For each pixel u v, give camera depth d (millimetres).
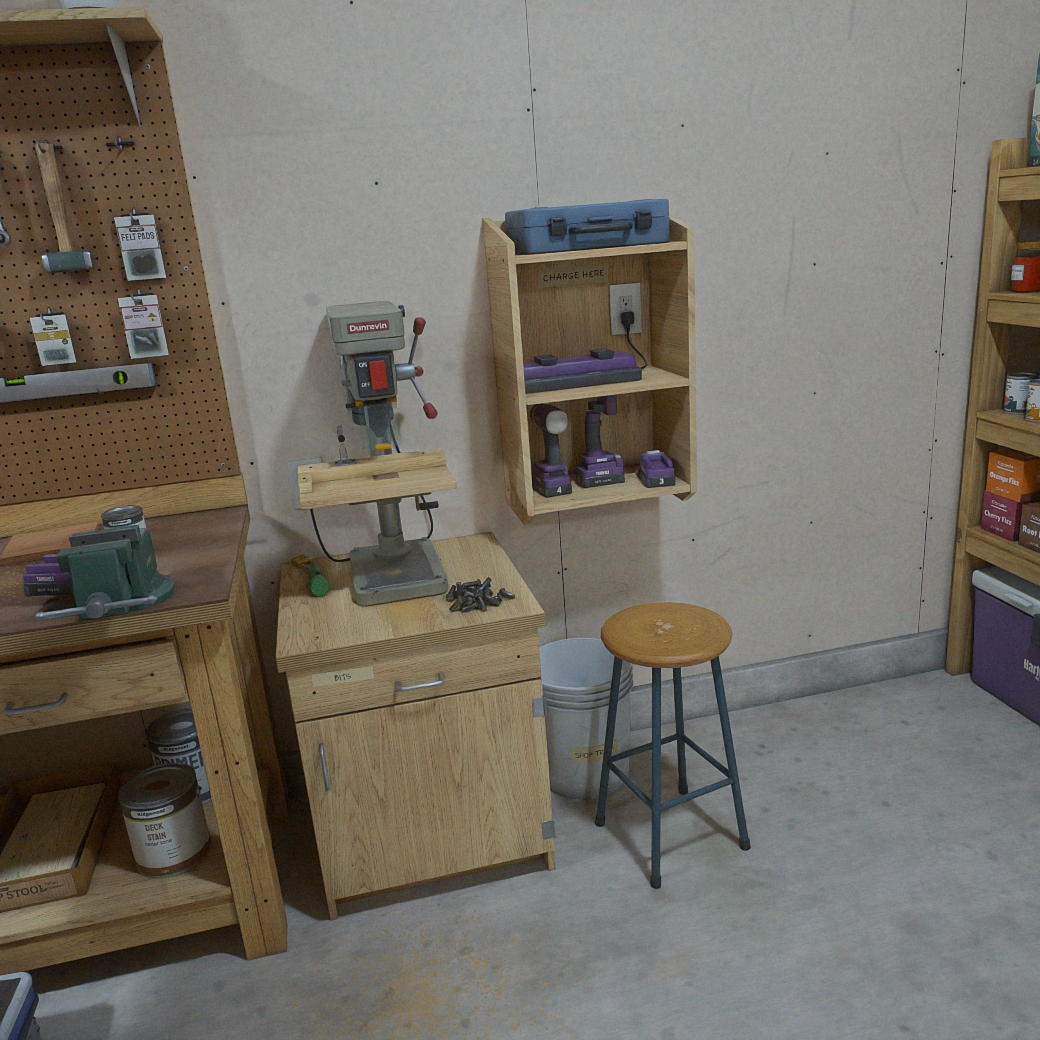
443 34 2108
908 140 2454
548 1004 1845
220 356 2208
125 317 2067
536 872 2221
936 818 2300
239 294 2175
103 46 1933
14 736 2374
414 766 2021
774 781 2498
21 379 2077
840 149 2417
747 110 2327
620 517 2595
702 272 2430
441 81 2137
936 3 2358
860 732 2694
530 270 2308
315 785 1977
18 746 2384
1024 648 2651
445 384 2359
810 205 2445
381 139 2145
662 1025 1777
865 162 2444
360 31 2066
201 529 2137
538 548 2564
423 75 2124
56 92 1938
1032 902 2008
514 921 2071
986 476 2752
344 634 1937
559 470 2309
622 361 2263
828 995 1815
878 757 2568
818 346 2578
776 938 1965
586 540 2592
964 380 2726
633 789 2180
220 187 2095
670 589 2707
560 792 2502
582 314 2375
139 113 1986
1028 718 2698
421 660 1946
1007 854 2158
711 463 2611
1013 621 2676
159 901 1928
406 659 1937
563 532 2567
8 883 1914
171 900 1930
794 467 2680
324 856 2037
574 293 2353
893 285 2575
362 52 2080
